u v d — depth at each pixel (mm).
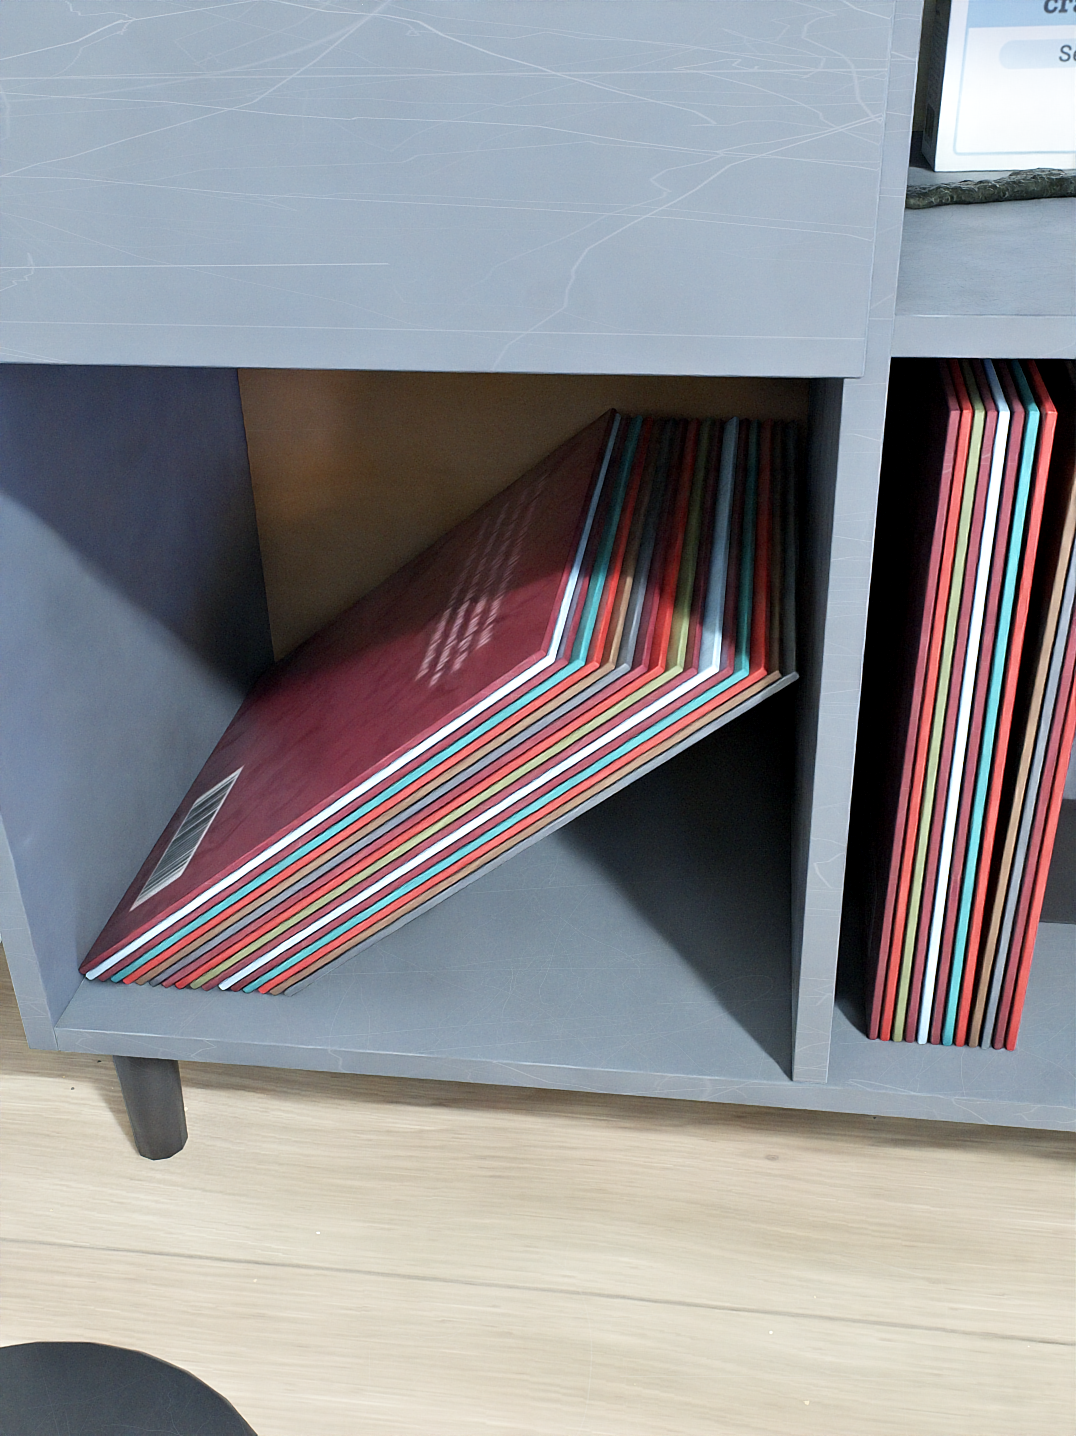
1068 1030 745
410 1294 763
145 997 784
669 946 807
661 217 511
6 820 708
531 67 493
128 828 847
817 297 517
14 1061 915
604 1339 737
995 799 665
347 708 815
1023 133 749
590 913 833
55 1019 768
